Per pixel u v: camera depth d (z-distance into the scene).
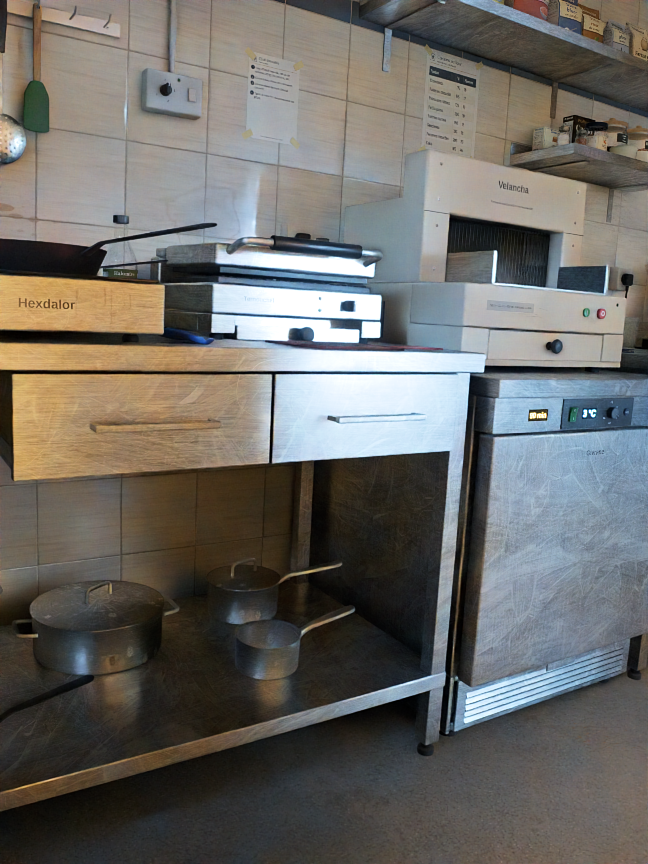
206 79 1.786
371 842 1.343
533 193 1.859
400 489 1.770
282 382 1.255
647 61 2.240
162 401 1.147
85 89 1.643
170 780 1.491
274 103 1.889
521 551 1.600
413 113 2.122
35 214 1.633
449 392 1.459
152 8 1.691
